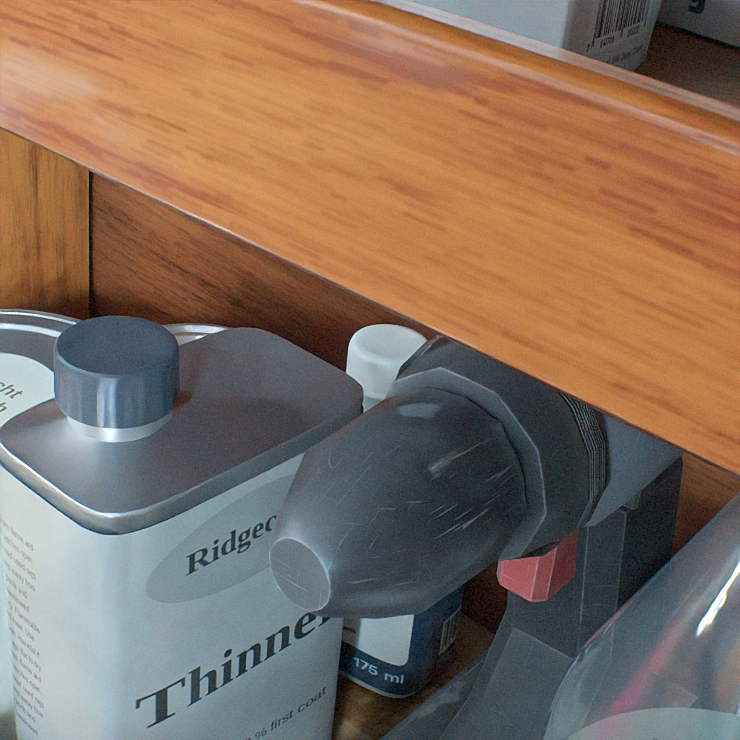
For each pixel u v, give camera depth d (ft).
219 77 0.660
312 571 0.918
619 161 0.532
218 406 1.228
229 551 1.226
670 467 1.260
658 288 0.539
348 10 0.600
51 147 0.766
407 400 0.999
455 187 0.589
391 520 0.921
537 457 0.996
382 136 0.606
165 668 1.225
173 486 1.151
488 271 0.592
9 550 1.231
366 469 0.935
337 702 1.645
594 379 0.574
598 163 0.538
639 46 0.827
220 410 1.223
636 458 1.066
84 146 0.745
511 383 1.009
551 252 0.567
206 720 1.303
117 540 1.127
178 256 2.051
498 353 0.603
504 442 0.996
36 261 2.108
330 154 0.629
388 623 1.595
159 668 1.220
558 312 0.575
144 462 1.153
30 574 1.216
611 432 1.045
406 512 0.924
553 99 0.542
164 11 0.670
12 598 1.258
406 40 0.581
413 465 0.939
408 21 0.584
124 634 1.177
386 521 0.920
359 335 1.534
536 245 0.571
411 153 0.598
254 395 1.259
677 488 1.286
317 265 0.658
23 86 0.764
